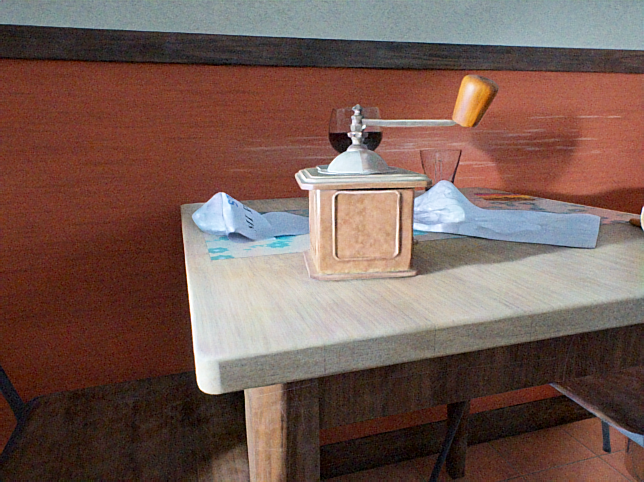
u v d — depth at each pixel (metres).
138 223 0.959
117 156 0.921
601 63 1.183
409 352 0.340
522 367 0.447
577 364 0.467
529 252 0.534
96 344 0.989
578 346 0.462
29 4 0.827
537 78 1.155
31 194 0.892
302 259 0.520
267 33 0.951
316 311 0.370
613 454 1.309
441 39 1.061
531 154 1.200
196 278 0.459
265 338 0.323
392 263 0.456
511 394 1.362
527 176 1.211
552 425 1.428
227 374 0.302
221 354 0.301
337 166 0.459
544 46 1.141
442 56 1.056
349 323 0.346
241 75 0.954
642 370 0.846
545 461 1.285
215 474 0.605
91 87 0.882
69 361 0.981
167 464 0.625
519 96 1.152
